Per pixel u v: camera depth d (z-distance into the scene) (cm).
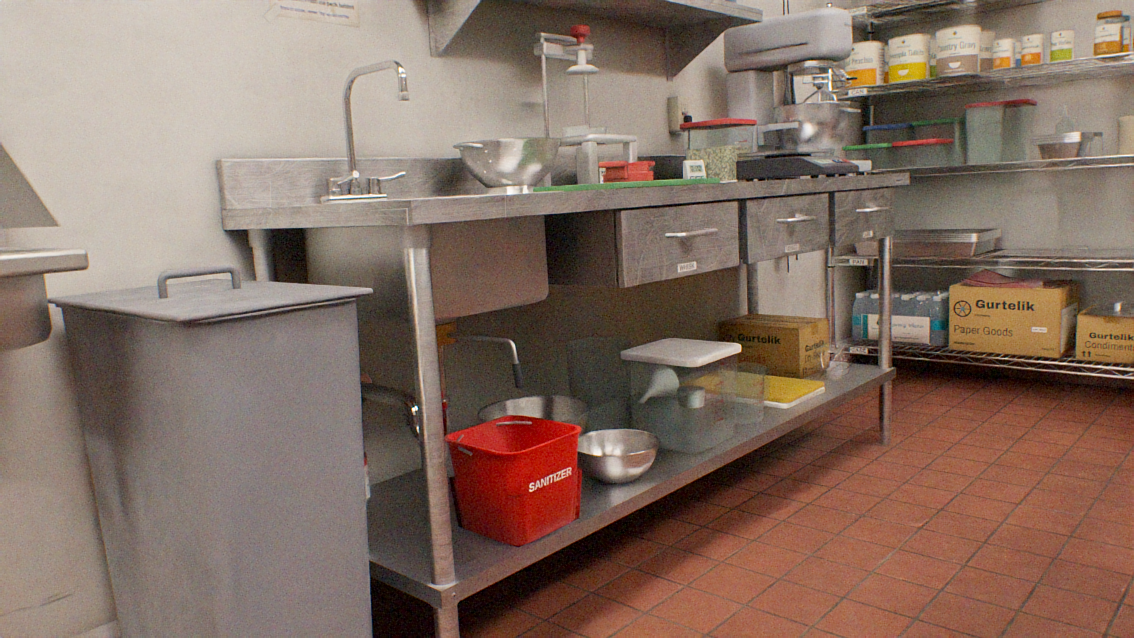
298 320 120.9
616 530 223.8
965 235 330.5
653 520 229.1
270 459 119.5
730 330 284.7
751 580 191.5
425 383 135.0
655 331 277.0
